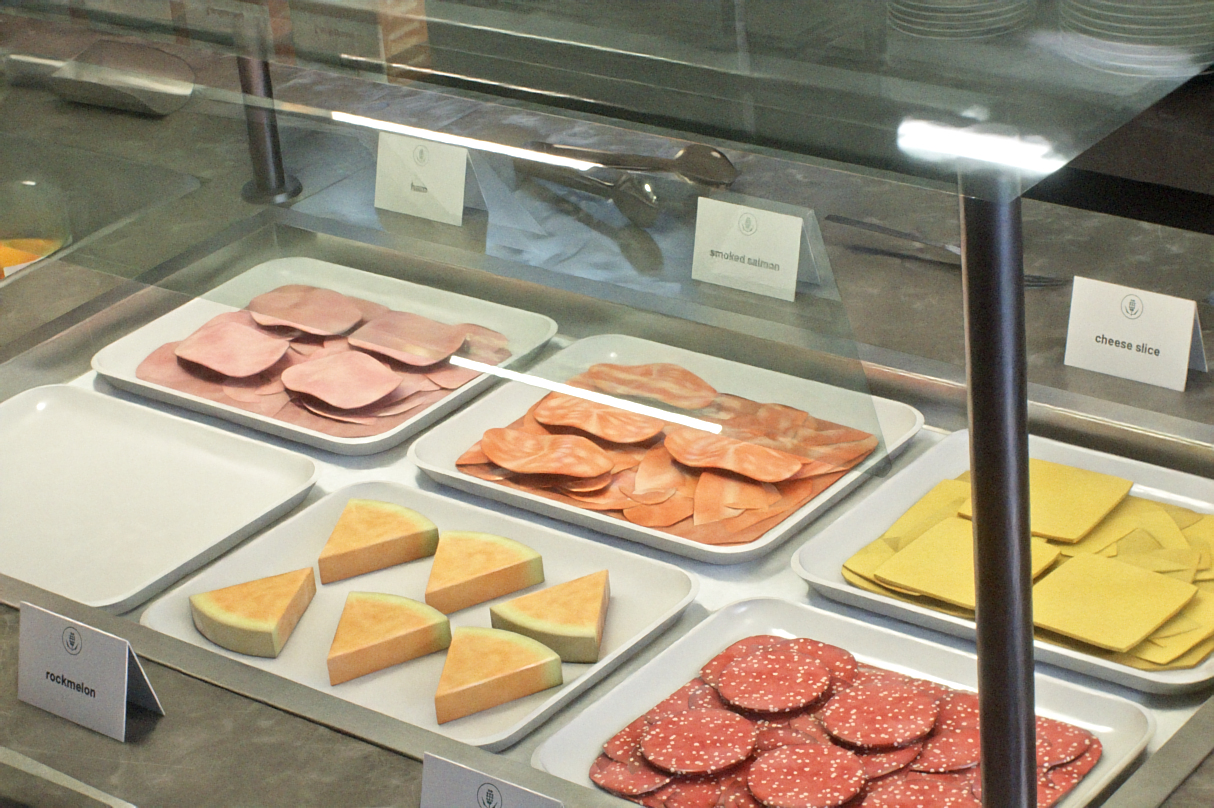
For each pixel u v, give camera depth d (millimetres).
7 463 2067
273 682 1704
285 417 2085
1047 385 1953
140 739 1668
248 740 1656
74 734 1679
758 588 1822
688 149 2299
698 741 1639
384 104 2556
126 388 2151
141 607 1876
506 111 2511
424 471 1974
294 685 1699
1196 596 1737
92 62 2657
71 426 2110
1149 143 3586
